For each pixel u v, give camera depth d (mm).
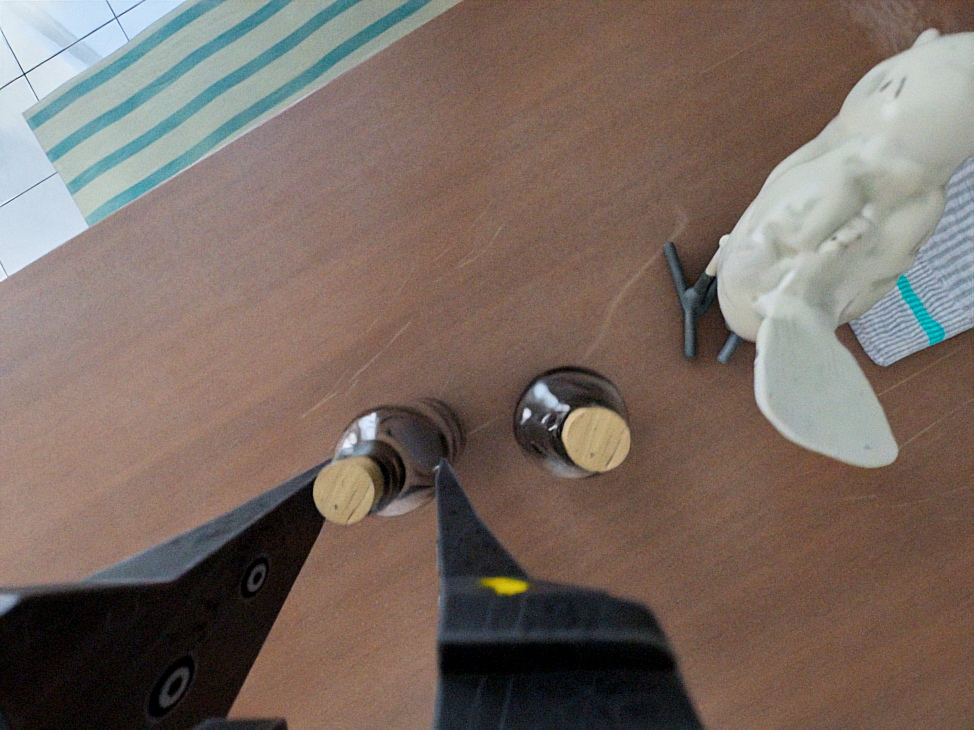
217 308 199
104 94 999
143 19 1012
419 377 192
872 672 177
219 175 202
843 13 192
